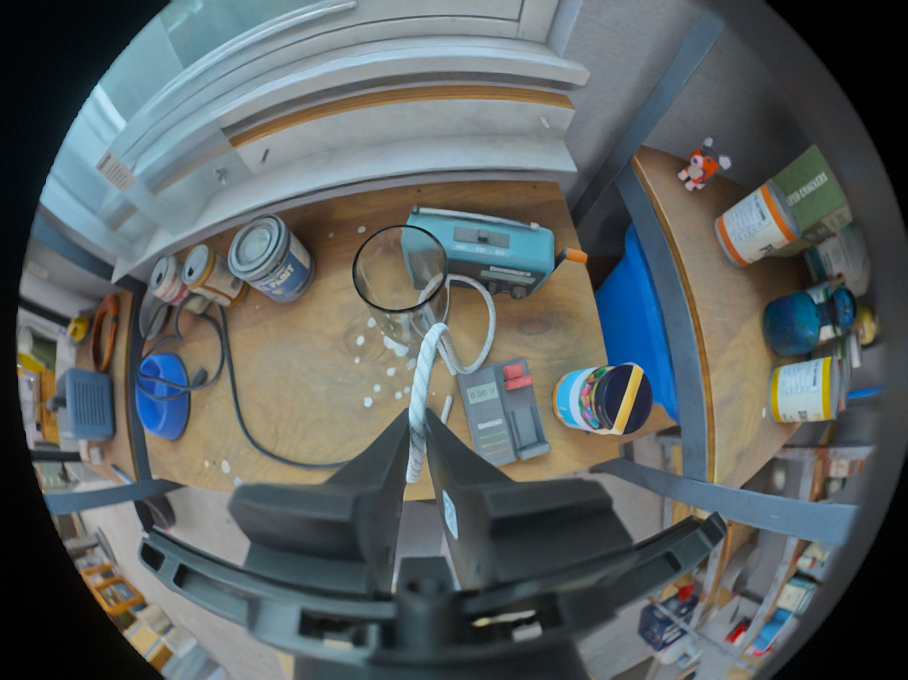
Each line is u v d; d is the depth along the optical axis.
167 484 0.300
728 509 0.159
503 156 0.273
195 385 0.290
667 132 0.278
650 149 0.264
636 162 0.256
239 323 0.333
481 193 0.403
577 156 0.362
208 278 0.247
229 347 0.325
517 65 0.185
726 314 0.225
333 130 0.229
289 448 0.310
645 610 0.941
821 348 0.202
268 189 0.244
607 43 0.154
